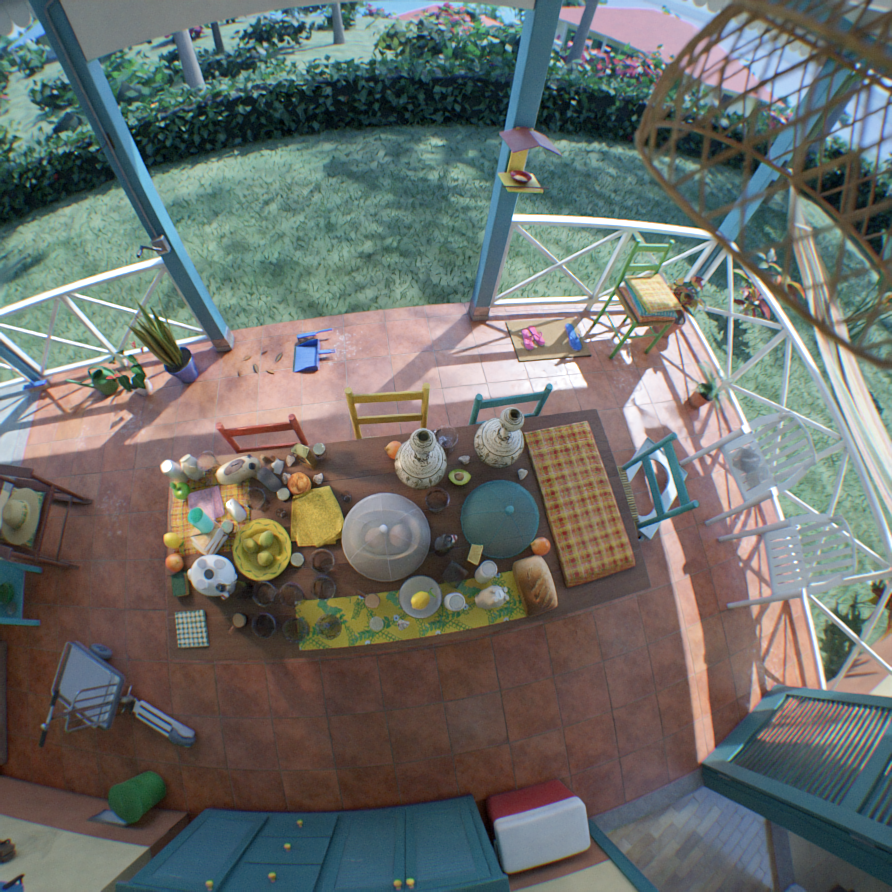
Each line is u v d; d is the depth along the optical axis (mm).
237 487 1593
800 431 1840
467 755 1697
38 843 820
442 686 1881
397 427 2576
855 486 2453
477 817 1314
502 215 2118
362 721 1773
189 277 2108
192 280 2142
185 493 1502
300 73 3938
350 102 4319
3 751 1300
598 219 2272
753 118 165
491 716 1803
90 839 958
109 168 4189
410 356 2832
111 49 884
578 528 1546
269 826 1274
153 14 833
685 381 2853
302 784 1574
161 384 2666
